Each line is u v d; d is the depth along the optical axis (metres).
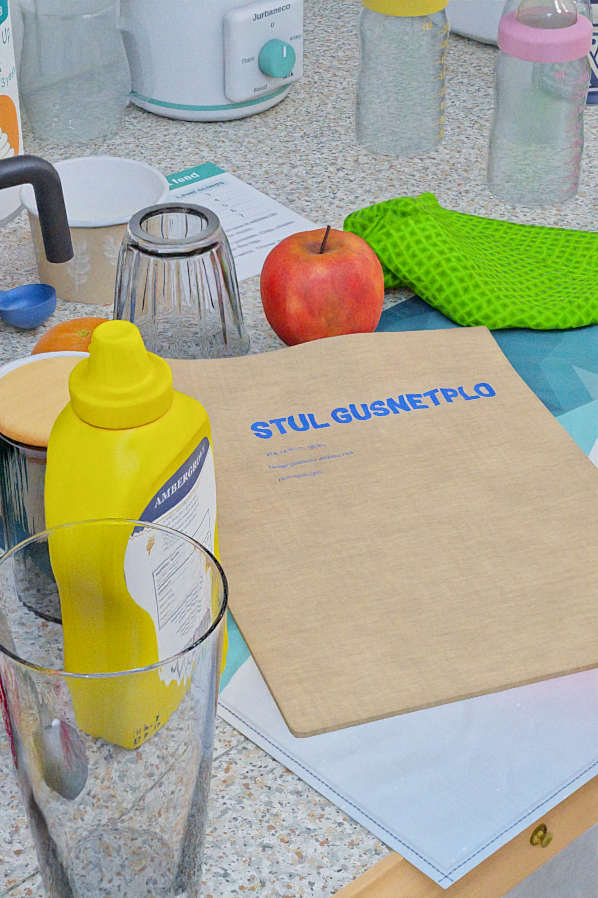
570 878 1.150
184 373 0.995
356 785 0.773
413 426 0.989
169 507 0.733
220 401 0.992
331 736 0.798
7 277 1.134
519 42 1.151
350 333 1.024
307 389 1.004
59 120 1.324
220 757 0.791
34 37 1.356
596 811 0.815
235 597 0.870
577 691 0.822
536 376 1.040
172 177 1.248
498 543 0.906
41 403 0.807
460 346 1.044
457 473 0.955
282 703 0.810
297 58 1.314
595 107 1.347
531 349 1.064
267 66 1.283
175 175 1.251
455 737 0.798
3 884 0.729
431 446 0.975
